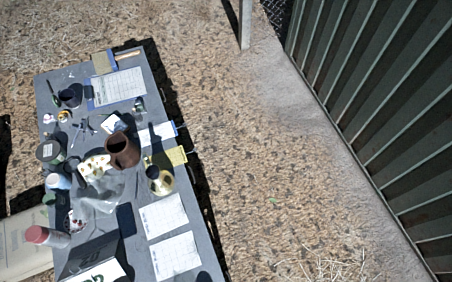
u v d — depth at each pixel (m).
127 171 1.349
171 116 2.448
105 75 1.604
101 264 1.063
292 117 2.457
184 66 2.703
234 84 2.613
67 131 1.445
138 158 1.324
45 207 1.843
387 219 2.067
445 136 1.429
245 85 2.608
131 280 1.139
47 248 1.730
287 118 2.451
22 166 2.228
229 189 2.158
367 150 2.086
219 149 2.310
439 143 1.477
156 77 2.641
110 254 1.098
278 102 2.526
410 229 1.935
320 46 2.195
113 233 1.220
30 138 2.341
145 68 1.637
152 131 1.445
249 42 2.748
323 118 2.455
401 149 1.781
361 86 1.920
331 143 2.343
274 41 2.862
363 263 1.925
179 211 1.264
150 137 1.429
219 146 2.323
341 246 1.972
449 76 1.301
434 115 1.470
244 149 2.312
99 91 1.553
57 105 1.468
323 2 1.989
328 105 2.422
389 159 1.921
